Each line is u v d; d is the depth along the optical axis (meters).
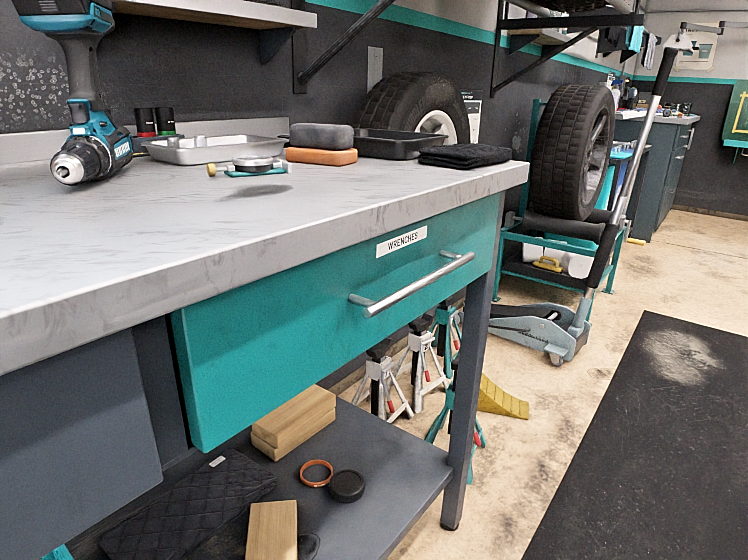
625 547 1.067
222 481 0.964
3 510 0.272
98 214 0.417
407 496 0.968
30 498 0.285
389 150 0.764
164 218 0.407
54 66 0.720
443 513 1.109
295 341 0.457
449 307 1.742
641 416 1.527
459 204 0.622
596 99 1.921
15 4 0.448
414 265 0.610
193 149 0.660
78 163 0.487
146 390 0.357
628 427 1.474
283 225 0.393
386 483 1.000
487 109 2.006
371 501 0.953
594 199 2.312
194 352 0.363
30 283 0.267
